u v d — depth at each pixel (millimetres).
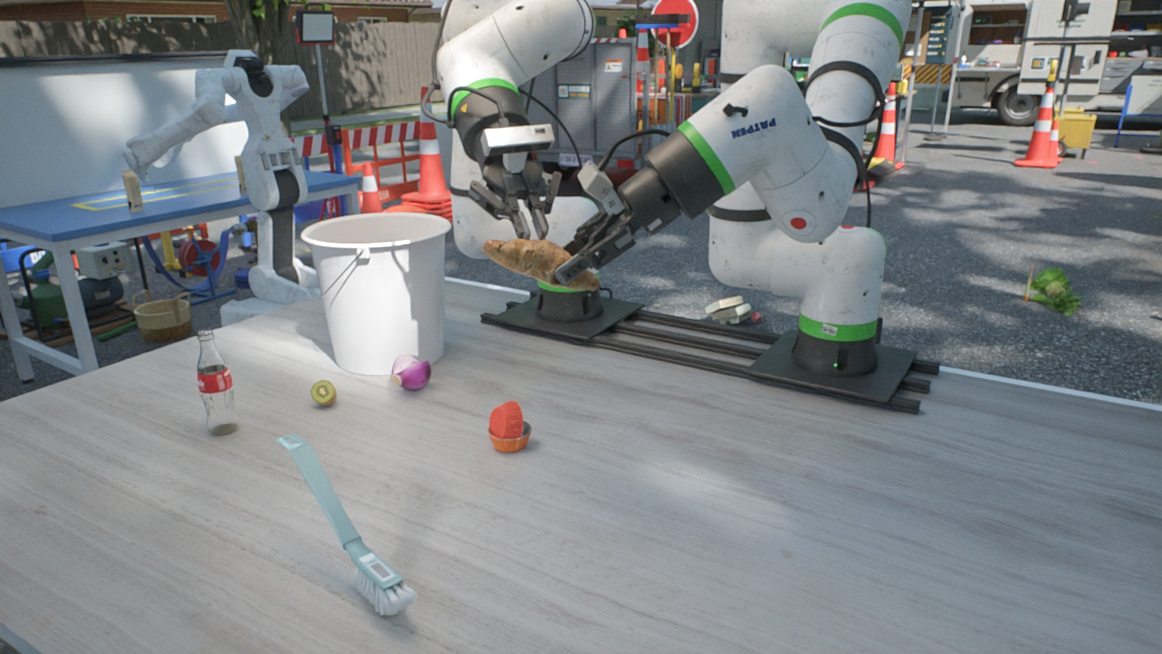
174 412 1393
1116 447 1221
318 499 954
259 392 1466
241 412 1389
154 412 1395
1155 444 1228
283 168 3452
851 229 1389
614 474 1172
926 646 835
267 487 1154
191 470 1204
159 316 4081
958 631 855
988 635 848
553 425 1322
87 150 3732
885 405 1356
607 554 992
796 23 1261
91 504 1120
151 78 3907
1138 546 989
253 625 882
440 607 905
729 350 1595
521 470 1187
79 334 3155
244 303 3495
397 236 1666
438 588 936
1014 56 12080
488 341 1691
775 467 1183
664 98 7286
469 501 1110
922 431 1280
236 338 1734
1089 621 866
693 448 1241
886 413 1343
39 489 1160
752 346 1639
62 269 3059
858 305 1383
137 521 1078
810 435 1274
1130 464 1173
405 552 1003
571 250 1044
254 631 873
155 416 1380
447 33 1535
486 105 1081
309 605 912
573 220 1656
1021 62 12057
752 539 1016
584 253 962
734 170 943
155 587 947
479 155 1082
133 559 999
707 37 11123
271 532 1049
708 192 955
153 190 3844
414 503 1108
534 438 1281
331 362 1596
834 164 985
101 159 3790
